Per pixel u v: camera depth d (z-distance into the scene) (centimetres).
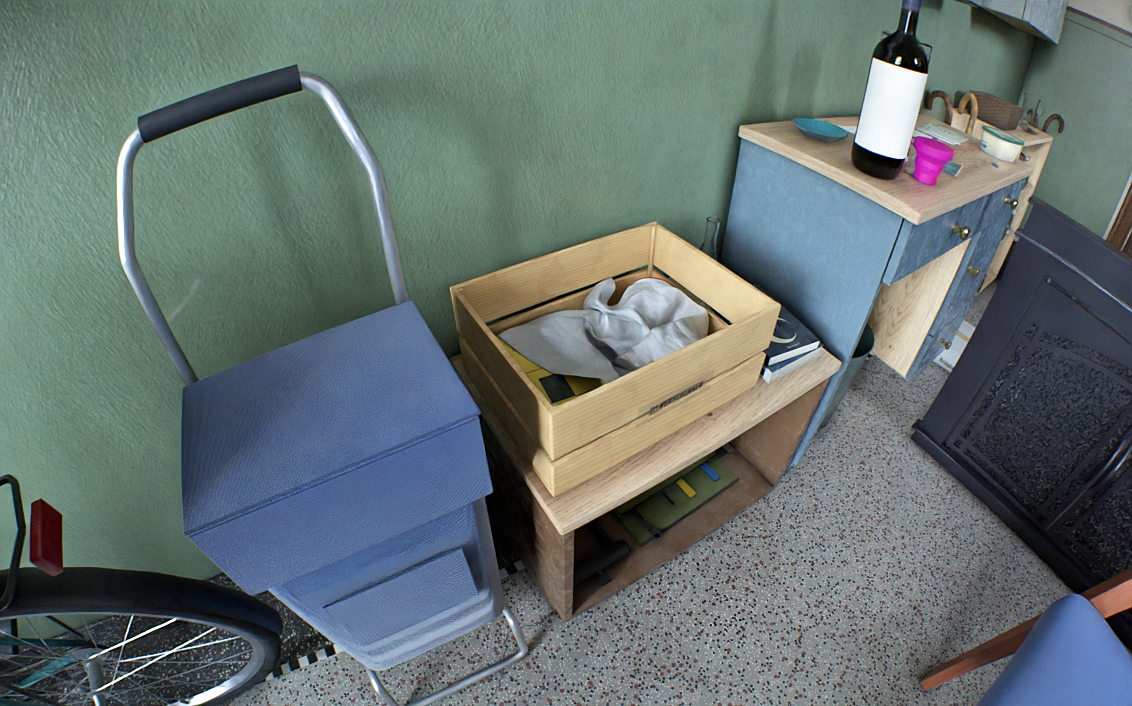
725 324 84.3
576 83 71.5
